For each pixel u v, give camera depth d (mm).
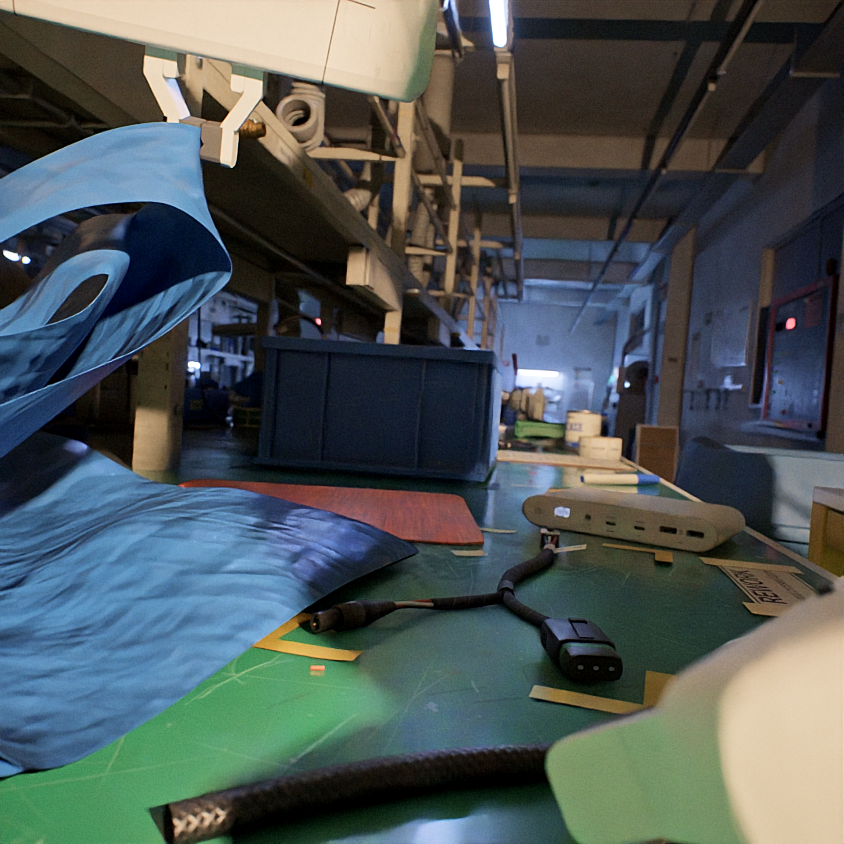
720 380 7795
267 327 2294
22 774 196
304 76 341
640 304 14184
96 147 325
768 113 5023
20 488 499
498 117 6748
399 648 313
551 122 6781
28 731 208
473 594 407
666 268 10000
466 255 5680
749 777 68
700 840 114
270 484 784
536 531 623
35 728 211
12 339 289
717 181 6546
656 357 10708
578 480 1092
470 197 9407
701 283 9066
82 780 195
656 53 5351
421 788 199
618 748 129
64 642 284
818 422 4801
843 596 97
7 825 174
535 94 6201
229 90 971
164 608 308
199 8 324
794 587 483
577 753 134
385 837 180
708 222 8958
